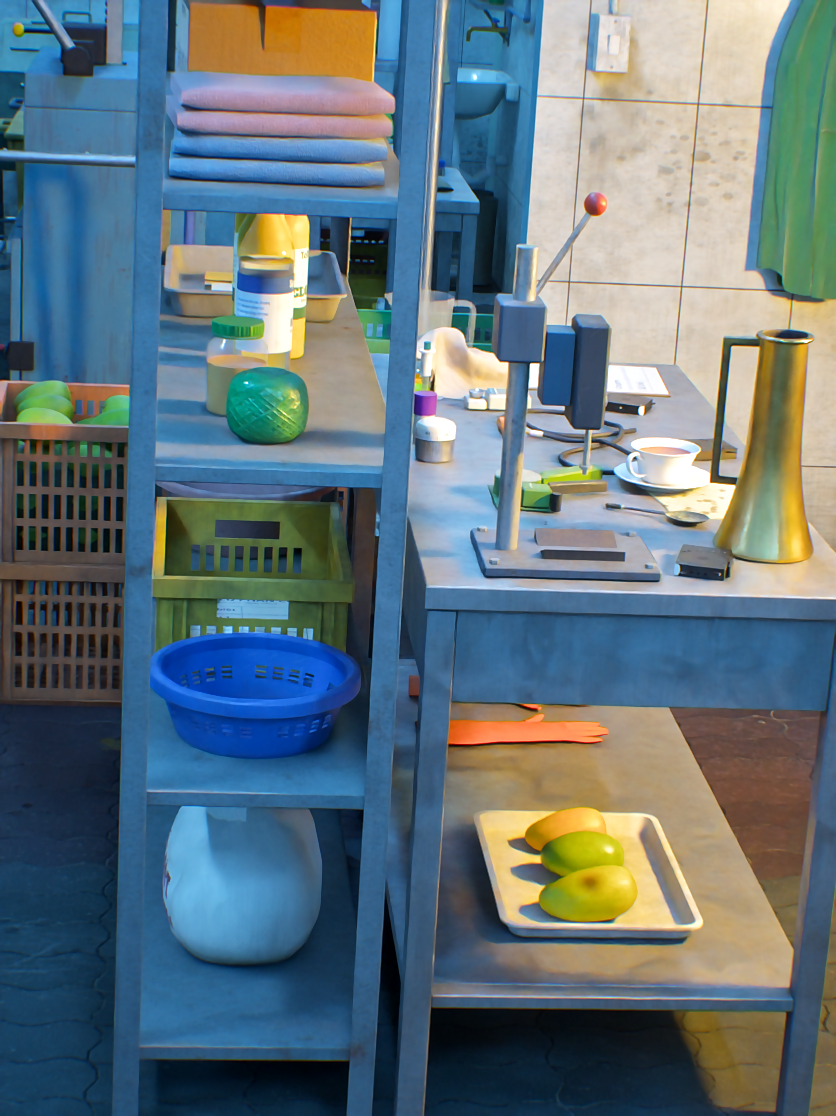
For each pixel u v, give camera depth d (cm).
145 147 296.4
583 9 513.5
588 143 522.0
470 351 423.2
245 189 304.5
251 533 419.0
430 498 356.6
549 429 401.2
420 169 300.2
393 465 311.1
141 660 316.0
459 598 317.3
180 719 336.2
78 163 526.8
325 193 305.2
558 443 392.5
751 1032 372.2
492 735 427.0
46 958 382.0
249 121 306.4
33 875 410.9
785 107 515.4
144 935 365.1
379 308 660.3
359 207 301.3
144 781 321.0
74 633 483.1
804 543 336.8
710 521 353.5
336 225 441.9
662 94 520.3
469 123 992.7
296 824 365.1
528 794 406.0
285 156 308.7
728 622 322.7
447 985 338.1
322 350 379.5
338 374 364.1
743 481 336.4
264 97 305.9
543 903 359.7
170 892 357.3
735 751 485.5
